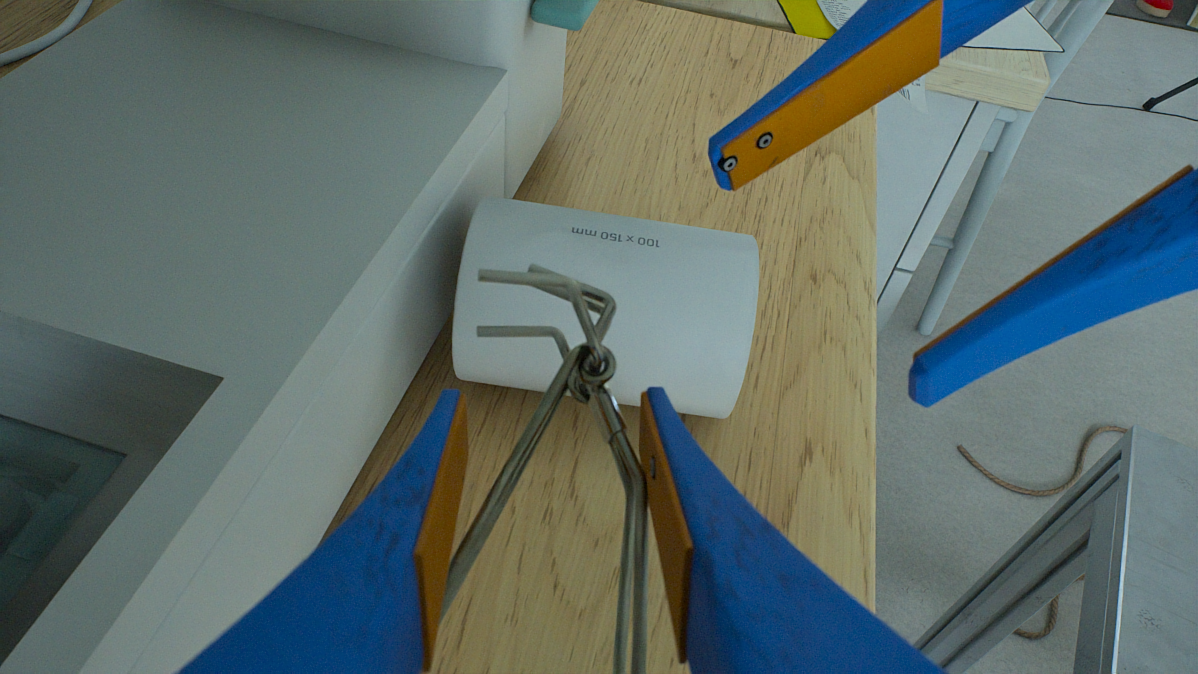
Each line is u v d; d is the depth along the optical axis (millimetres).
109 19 322
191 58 309
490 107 316
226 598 211
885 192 683
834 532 298
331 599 92
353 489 290
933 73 591
